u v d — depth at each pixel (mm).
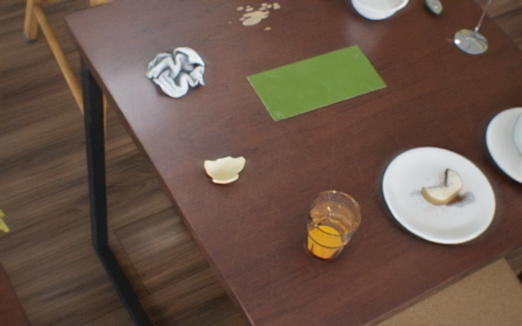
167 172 1218
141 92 1302
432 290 1161
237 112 1304
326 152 1280
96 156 1649
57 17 2402
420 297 1153
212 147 1256
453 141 1328
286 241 1174
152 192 2086
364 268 1165
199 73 1326
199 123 1280
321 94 1348
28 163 2088
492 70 1437
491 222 1242
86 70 1442
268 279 1134
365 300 1135
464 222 1223
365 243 1190
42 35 2353
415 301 1155
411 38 1458
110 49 1347
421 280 1166
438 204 1229
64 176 2079
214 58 1366
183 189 1204
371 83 1378
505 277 1531
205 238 1160
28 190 2041
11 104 2192
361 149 1293
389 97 1366
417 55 1434
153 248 1991
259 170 1242
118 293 1896
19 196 2027
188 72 1331
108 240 1988
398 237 1204
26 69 2270
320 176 1251
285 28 1430
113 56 1339
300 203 1217
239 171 1236
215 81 1336
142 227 2022
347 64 1396
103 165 1685
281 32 1423
